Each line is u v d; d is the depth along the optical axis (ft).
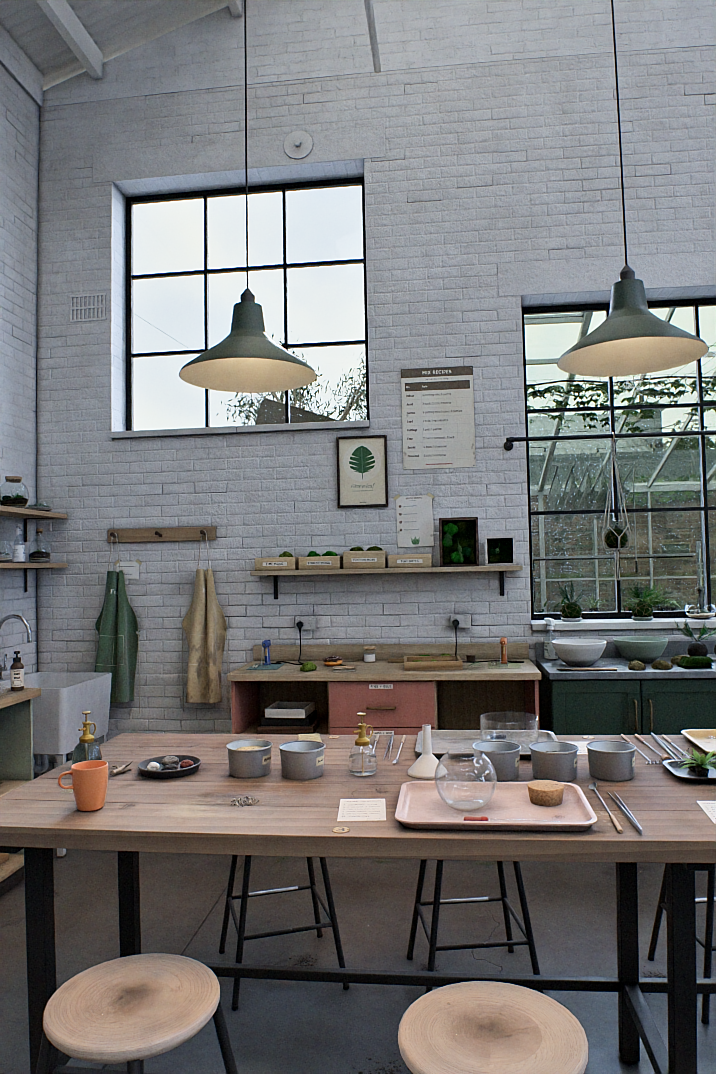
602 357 6.799
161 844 5.046
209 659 13.987
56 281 15.127
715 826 4.886
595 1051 6.967
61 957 8.907
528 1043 3.947
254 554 14.440
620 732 11.859
